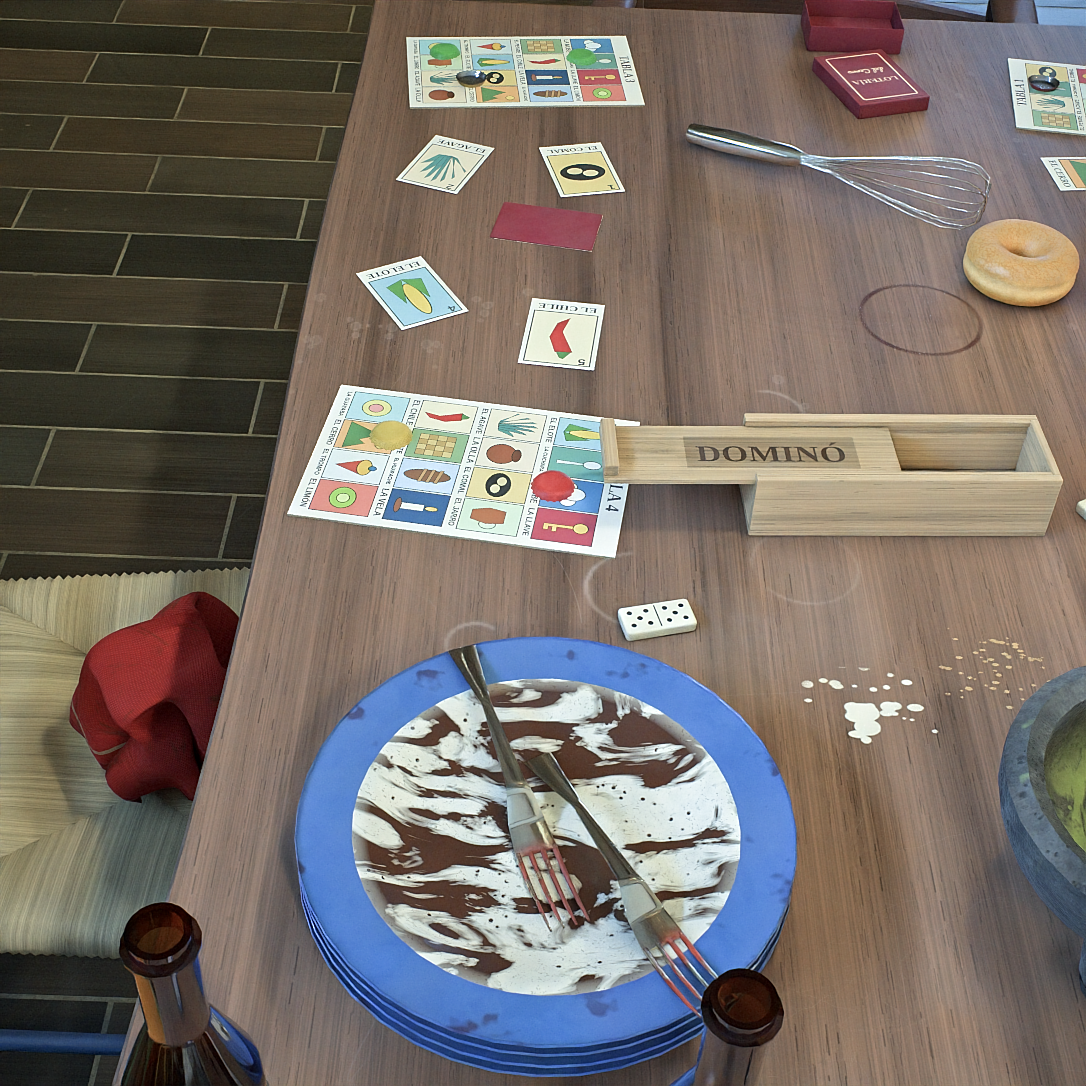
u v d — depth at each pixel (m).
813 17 1.697
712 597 1.059
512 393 1.215
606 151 1.492
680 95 1.579
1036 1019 0.836
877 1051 0.819
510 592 1.057
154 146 2.969
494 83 1.580
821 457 1.099
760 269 1.353
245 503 2.246
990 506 1.094
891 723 0.983
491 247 1.364
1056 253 1.312
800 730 0.977
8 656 1.418
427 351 1.251
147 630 1.288
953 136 1.536
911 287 1.341
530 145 1.496
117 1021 1.650
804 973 0.851
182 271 2.668
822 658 1.022
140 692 1.244
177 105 3.087
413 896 0.833
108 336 2.526
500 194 1.429
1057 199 1.455
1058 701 0.855
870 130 1.539
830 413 1.210
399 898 0.826
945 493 1.084
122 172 2.896
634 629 1.024
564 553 1.086
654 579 1.070
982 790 0.947
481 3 1.718
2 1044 1.329
